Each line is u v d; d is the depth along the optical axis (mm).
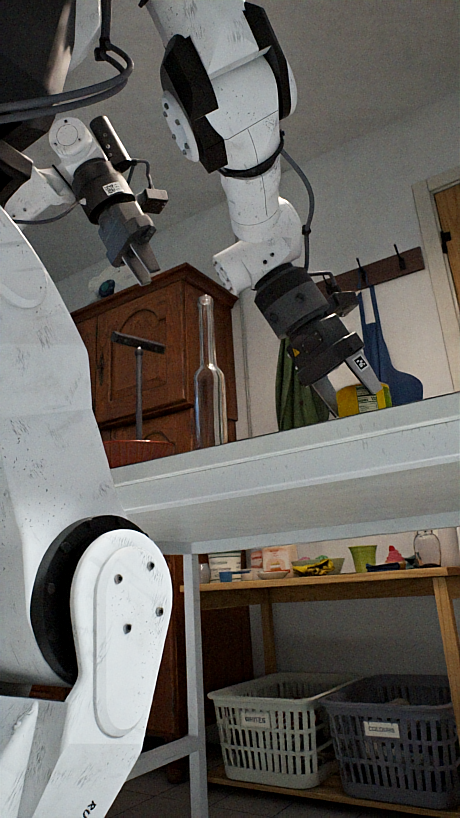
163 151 2597
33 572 447
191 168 2715
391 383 2139
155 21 553
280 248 802
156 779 1822
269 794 1633
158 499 687
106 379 2526
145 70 2181
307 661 2089
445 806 1330
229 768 1643
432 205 2281
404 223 2335
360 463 555
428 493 962
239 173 622
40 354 479
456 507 1189
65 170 1011
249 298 2694
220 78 569
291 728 1709
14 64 502
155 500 689
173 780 1769
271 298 788
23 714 419
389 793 1395
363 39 2107
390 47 2146
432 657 1860
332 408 826
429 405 521
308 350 796
